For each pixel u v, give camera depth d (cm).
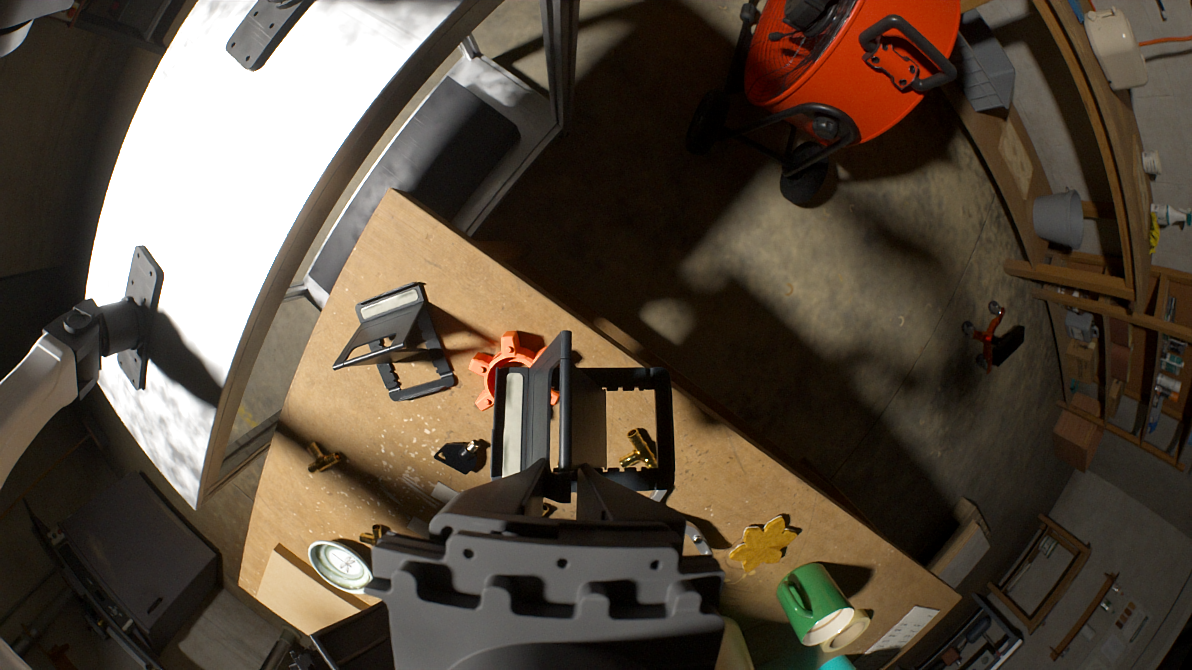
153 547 106.8
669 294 120.2
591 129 109.0
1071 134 61.0
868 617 43.7
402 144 85.2
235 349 30.7
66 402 15.5
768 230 116.3
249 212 28.0
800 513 39.0
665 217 115.1
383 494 37.0
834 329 124.1
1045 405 142.8
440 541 8.0
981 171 110.1
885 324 124.4
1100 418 104.4
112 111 89.6
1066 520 153.5
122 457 134.3
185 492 35.0
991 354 119.9
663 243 116.8
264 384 123.9
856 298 121.8
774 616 43.8
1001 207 113.6
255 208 27.9
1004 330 127.6
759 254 118.0
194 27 22.2
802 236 116.8
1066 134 64.0
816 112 64.5
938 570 140.7
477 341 33.6
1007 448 146.6
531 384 20.8
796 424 131.8
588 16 100.3
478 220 100.8
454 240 31.7
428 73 30.3
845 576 42.8
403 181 87.3
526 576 7.1
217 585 152.8
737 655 34.7
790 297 121.2
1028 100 74.4
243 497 136.5
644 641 6.5
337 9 24.1
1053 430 149.2
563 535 8.1
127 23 57.0
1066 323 111.9
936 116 105.5
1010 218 114.7
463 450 34.4
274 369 122.7
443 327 33.2
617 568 7.2
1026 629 125.2
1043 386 138.7
